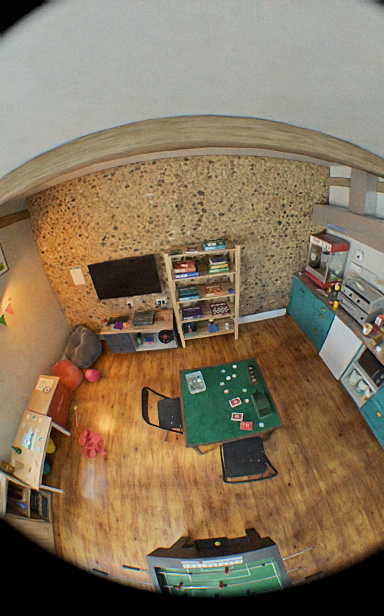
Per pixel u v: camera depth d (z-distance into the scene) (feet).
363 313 5.540
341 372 6.195
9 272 4.719
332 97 1.352
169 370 8.074
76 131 1.948
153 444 4.749
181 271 7.560
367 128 1.898
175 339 8.879
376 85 0.681
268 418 3.851
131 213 7.229
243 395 4.603
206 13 0.323
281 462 3.898
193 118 2.510
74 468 2.922
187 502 2.741
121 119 2.126
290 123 2.753
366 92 0.907
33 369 5.077
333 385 6.346
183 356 8.873
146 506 2.380
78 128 1.872
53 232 6.679
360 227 5.365
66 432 4.099
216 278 9.386
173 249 7.802
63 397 5.259
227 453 3.628
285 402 6.161
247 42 0.670
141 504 2.415
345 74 0.766
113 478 3.124
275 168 7.354
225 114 2.553
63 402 5.113
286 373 7.476
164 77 1.215
